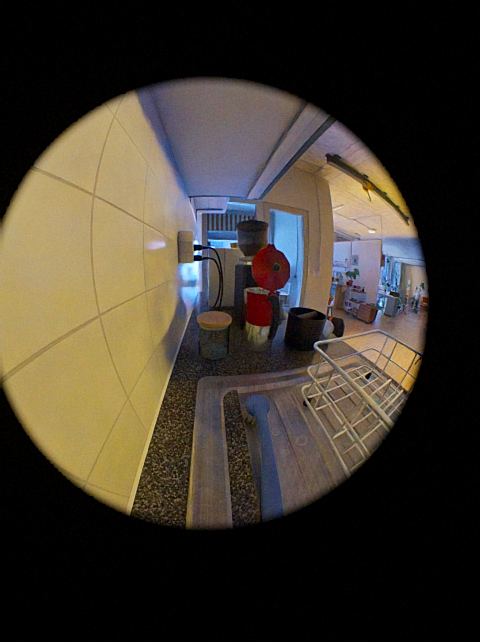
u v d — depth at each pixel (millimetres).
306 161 1279
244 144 208
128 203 123
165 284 290
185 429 170
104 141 54
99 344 95
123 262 132
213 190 470
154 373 212
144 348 184
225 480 92
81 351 74
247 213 4129
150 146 131
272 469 86
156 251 229
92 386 78
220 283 458
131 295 153
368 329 1995
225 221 4305
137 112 67
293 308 438
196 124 152
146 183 153
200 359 356
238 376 286
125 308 140
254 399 193
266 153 227
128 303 146
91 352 84
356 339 1748
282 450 123
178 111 113
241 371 307
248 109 105
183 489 80
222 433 162
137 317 168
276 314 290
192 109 112
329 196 1631
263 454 107
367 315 2262
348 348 323
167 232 284
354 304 3005
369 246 2203
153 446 135
